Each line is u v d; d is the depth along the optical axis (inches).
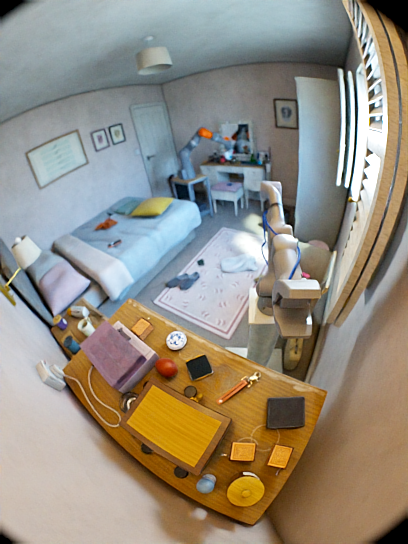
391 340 13.00
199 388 21.25
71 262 78.40
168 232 80.97
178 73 82.28
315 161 63.80
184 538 4.71
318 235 85.19
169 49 43.62
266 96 79.54
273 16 16.54
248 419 17.57
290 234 20.18
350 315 31.49
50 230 86.85
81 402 22.44
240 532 6.65
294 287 12.38
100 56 33.98
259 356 36.19
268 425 16.09
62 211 89.41
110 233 82.32
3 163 51.86
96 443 14.05
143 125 109.78
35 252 34.73
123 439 17.20
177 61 59.91
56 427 11.09
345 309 18.96
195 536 5.23
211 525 7.43
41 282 60.33
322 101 44.24
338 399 20.04
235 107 94.59
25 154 59.70
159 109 113.05
